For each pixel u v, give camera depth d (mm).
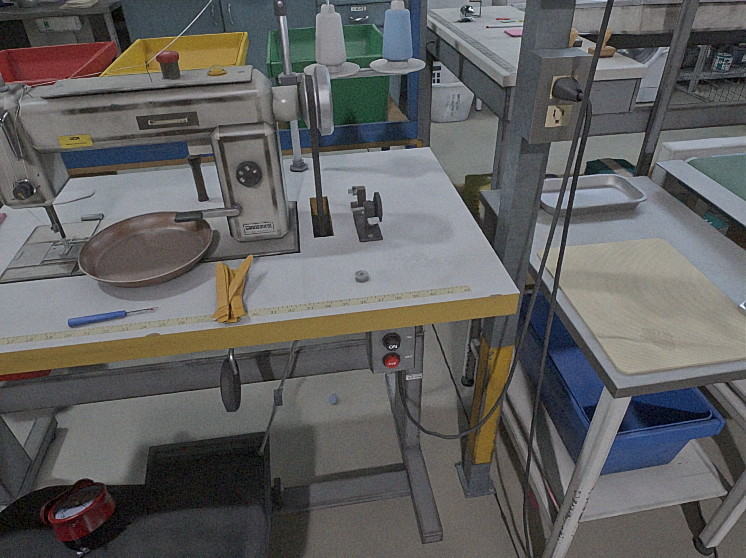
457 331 1795
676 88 3687
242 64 1572
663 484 1080
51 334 698
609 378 749
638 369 751
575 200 1171
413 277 781
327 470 1371
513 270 914
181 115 735
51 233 913
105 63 1708
